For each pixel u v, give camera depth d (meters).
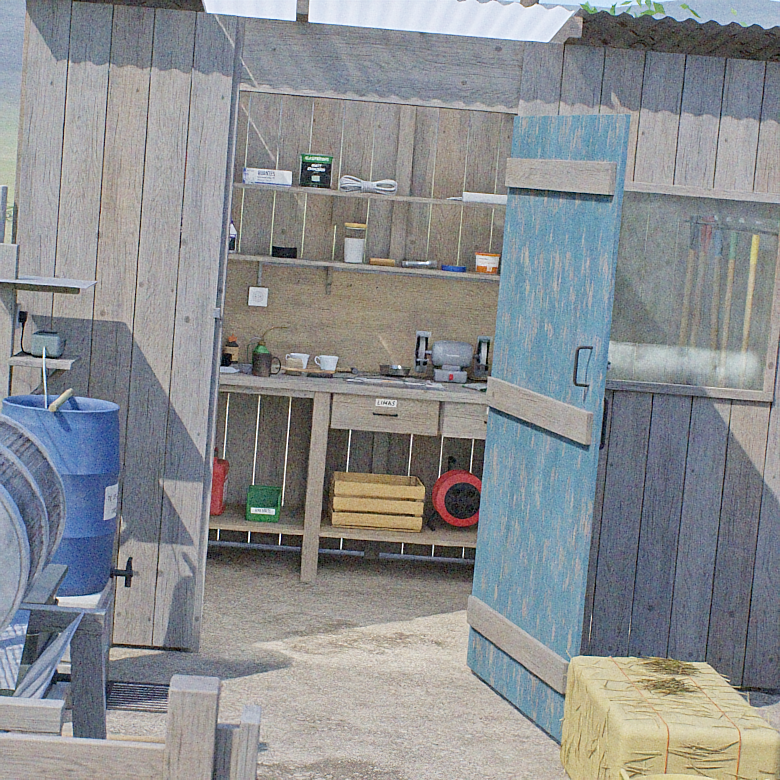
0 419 4.131
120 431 6.961
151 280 6.905
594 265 6.113
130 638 7.047
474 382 8.896
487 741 6.261
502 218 9.004
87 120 6.832
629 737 5.251
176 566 7.025
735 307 8.390
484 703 6.718
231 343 8.832
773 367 7.029
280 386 8.352
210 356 6.945
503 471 6.812
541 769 6.006
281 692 6.644
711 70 6.910
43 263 6.881
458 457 9.121
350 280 8.930
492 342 8.991
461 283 8.954
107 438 6.236
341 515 8.581
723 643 7.148
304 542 8.469
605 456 7.050
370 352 8.971
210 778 2.741
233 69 6.845
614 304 9.072
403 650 7.379
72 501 6.170
